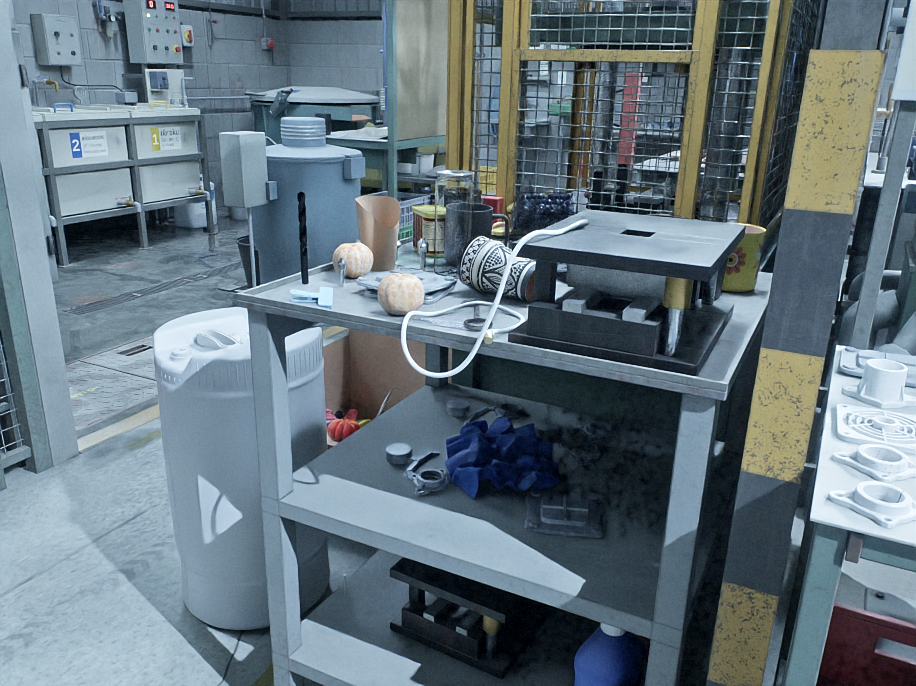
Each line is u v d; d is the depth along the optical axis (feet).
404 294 3.563
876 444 2.807
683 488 3.088
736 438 4.821
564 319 3.150
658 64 5.802
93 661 5.379
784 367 2.728
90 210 16.192
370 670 4.456
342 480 4.408
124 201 16.666
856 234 11.385
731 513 4.981
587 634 4.788
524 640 4.637
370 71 23.312
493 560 3.718
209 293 14.174
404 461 4.605
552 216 4.737
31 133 10.037
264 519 4.282
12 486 7.566
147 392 9.830
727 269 4.159
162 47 19.001
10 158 6.996
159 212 19.925
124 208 16.802
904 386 3.280
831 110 2.436
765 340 2.731
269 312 3.775
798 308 2.650
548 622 4.883
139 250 17.323
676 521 3.144
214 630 5.699
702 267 2.838
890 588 6.375
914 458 2.825
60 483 7.640
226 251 17.446
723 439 5.236
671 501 3.128
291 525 4.331
